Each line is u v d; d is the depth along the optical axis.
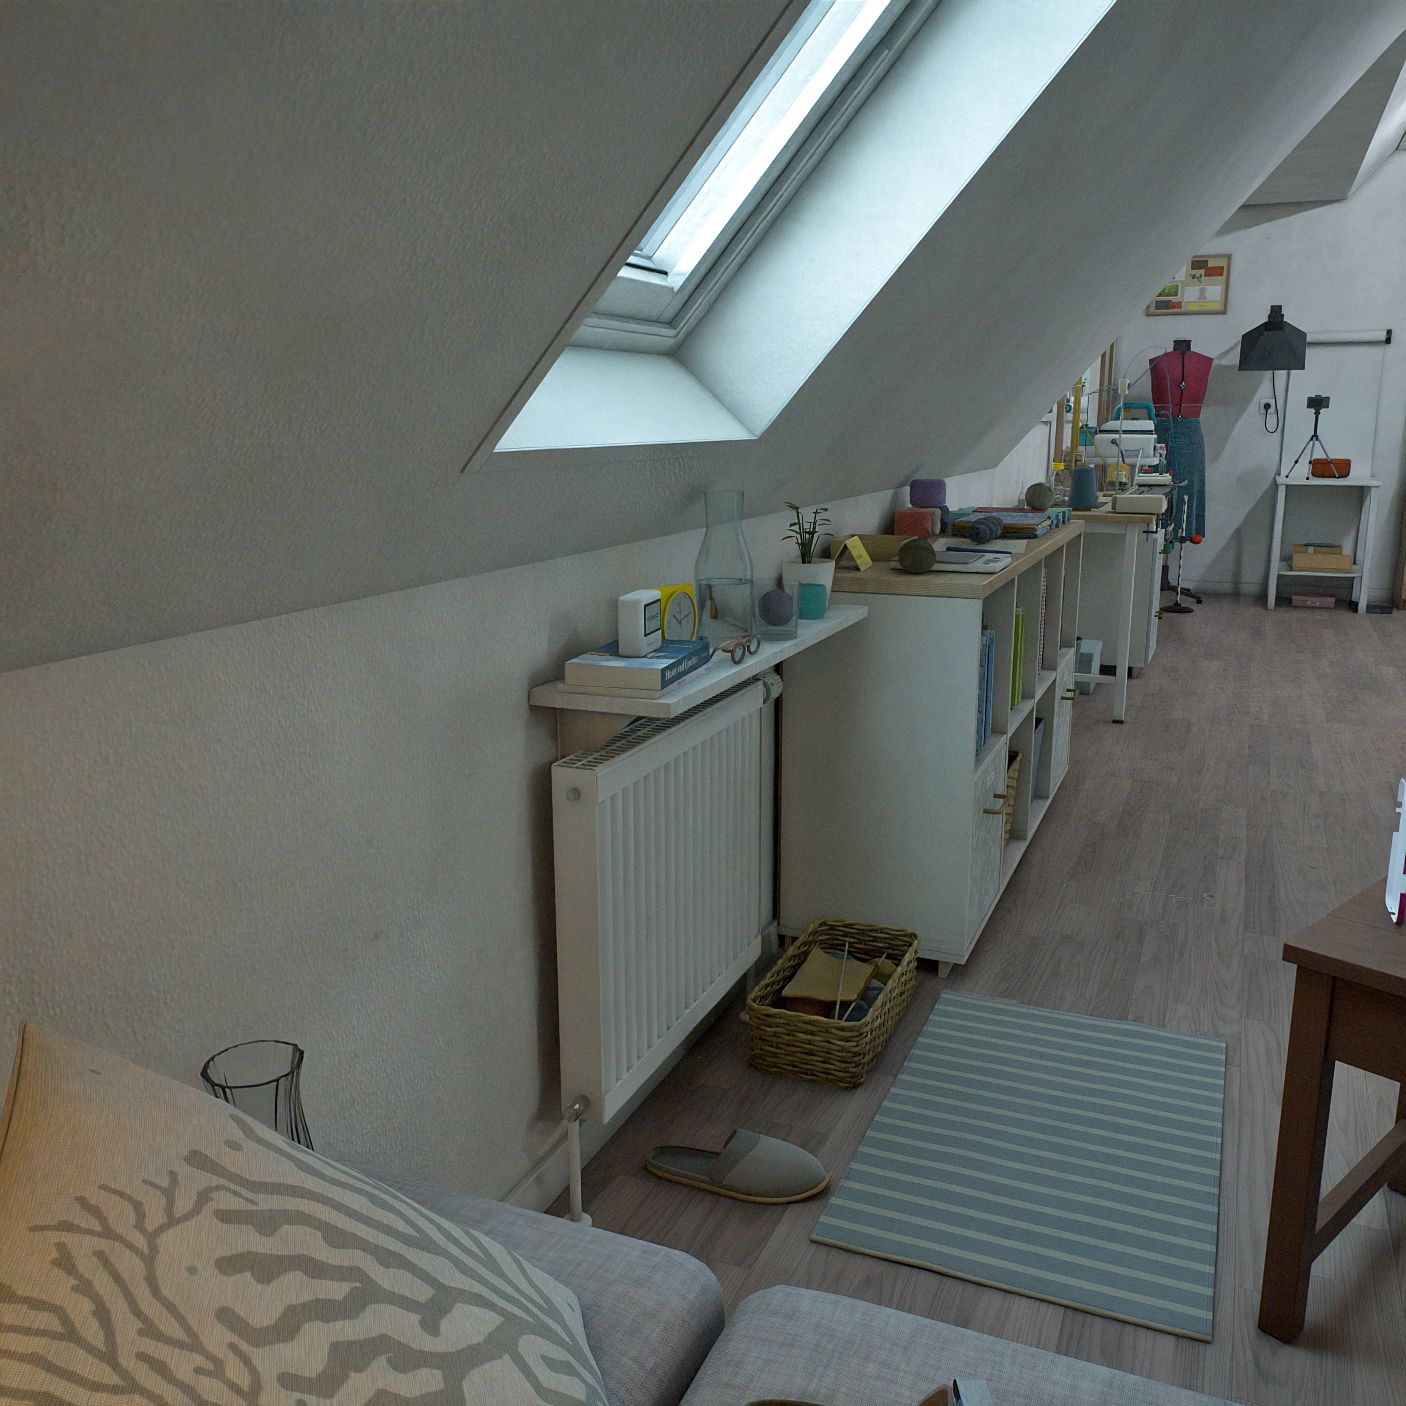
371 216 0.841
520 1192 1.685
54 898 0.982
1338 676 5.312
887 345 2.082
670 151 1.070
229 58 0.657
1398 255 7.041
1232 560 7.695
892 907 2.478
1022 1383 0.858
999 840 2.724
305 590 1.187
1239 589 7.701
